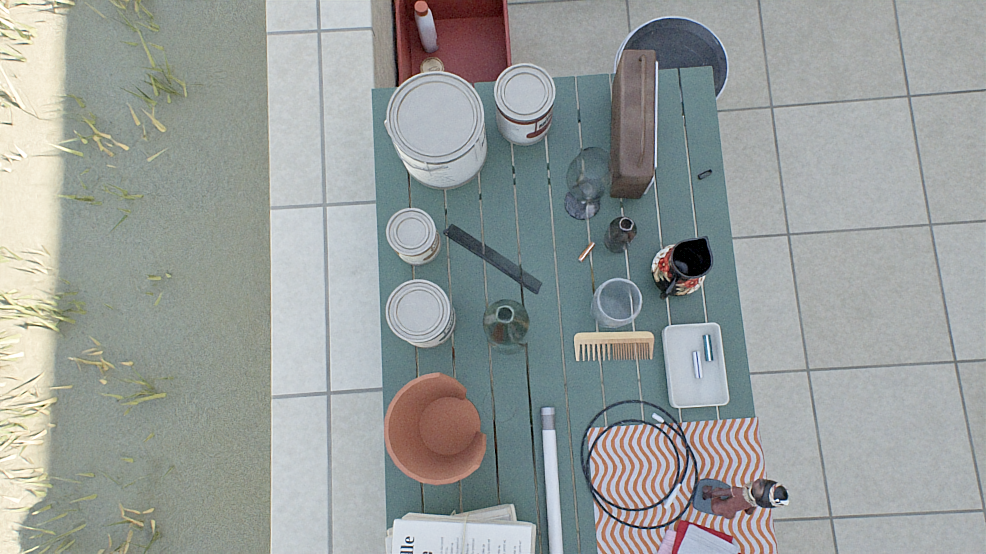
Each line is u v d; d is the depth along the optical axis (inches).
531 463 51.04
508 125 52.34
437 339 49.64
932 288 81.99
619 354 52.40
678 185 54.67
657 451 51.14
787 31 87.56
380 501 55.58
